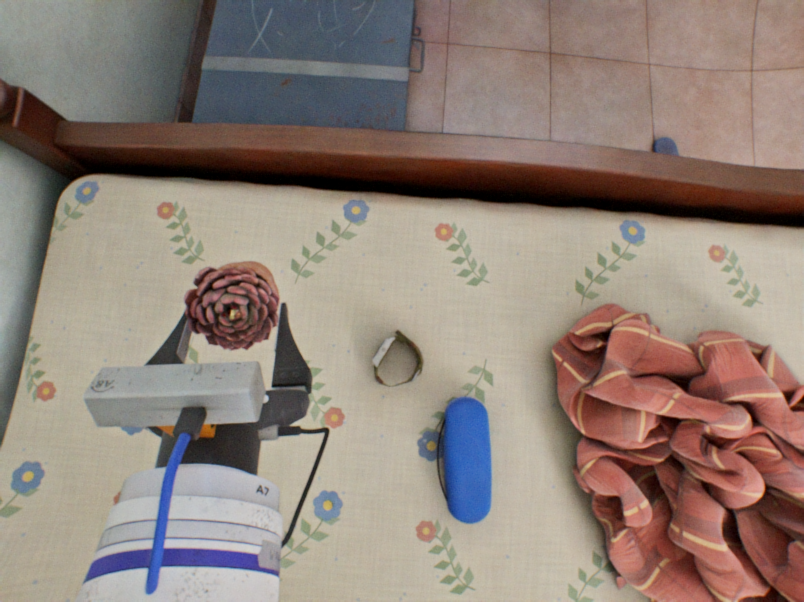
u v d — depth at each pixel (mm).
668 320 643
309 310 639
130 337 628
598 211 686
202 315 341
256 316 343
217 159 675
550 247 659
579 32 1309
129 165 717
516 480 603
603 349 604
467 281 649
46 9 729
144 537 212
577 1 1328
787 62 1297
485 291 645
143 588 198
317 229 659
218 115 905
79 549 581
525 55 1292
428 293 645
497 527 591
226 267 355
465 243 657
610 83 1281
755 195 647
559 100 1269
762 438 541
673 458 580
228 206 664
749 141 1257
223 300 333
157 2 1007
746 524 550
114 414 232
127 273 644
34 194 712
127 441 605
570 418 563
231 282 341
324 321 637
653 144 1247
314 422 611
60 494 591
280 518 263
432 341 634
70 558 579
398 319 637
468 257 653
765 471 525
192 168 715
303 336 633
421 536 590
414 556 585
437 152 622
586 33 1308
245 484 247
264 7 950
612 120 1261
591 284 650
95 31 823
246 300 342
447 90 1269
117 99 900
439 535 591
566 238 661
